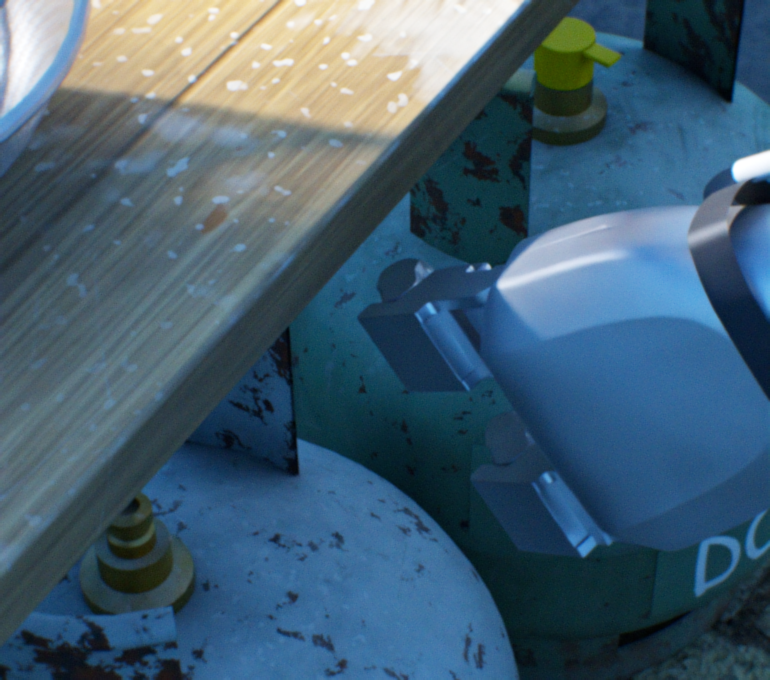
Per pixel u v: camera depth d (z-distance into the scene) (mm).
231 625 961
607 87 1233
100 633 811
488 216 1130
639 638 1390
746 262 491
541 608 1247
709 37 1248
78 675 837
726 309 490
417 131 546
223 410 1043
